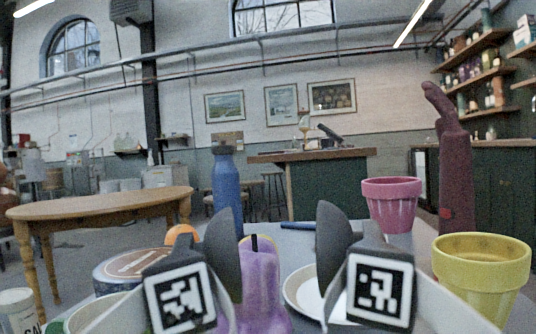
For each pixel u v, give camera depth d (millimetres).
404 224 627
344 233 101
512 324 262
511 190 1826
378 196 626
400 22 3840
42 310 1292
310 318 325
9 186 2742
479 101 3014
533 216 1585
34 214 1213
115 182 4444
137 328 70
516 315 276
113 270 361
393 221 628
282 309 307
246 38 4140
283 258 552
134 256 416
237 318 280
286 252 584
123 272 353
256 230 771
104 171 4801
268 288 280
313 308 357
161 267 77
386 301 74
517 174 1749
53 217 1191
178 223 4096
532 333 233
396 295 73
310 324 328
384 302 74
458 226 346
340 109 4277
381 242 82
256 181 2759
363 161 1406
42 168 2716
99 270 363
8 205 2558
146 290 74
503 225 1934
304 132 2656
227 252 97
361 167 1410
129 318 67
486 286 238
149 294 74
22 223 1257
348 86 4236
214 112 4643
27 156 4649
